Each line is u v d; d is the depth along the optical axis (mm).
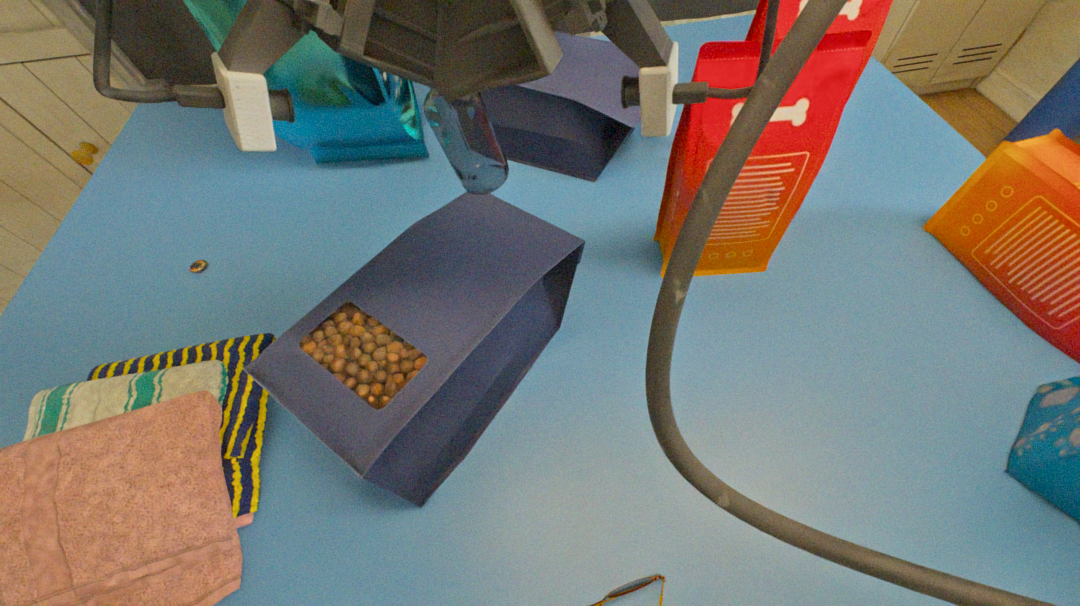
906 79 2027
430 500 403
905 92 715
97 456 374
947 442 410
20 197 1153
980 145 1931
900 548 365
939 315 485
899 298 499
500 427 438
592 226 583
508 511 395
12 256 1299
